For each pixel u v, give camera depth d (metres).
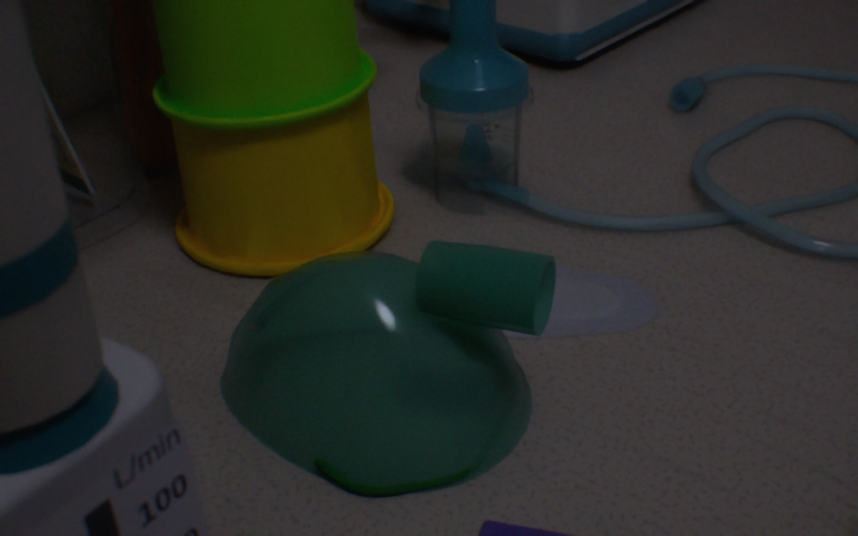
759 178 0.535
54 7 0.598
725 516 0.341
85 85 0.630
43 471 0.168
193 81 0.437
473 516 0.345
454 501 0.351
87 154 0.586
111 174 0.564
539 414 0.387
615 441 0.373
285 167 0.450
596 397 0.394
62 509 0.172
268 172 0.450
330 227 0.472
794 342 0.418
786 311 0.436
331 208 0.469
